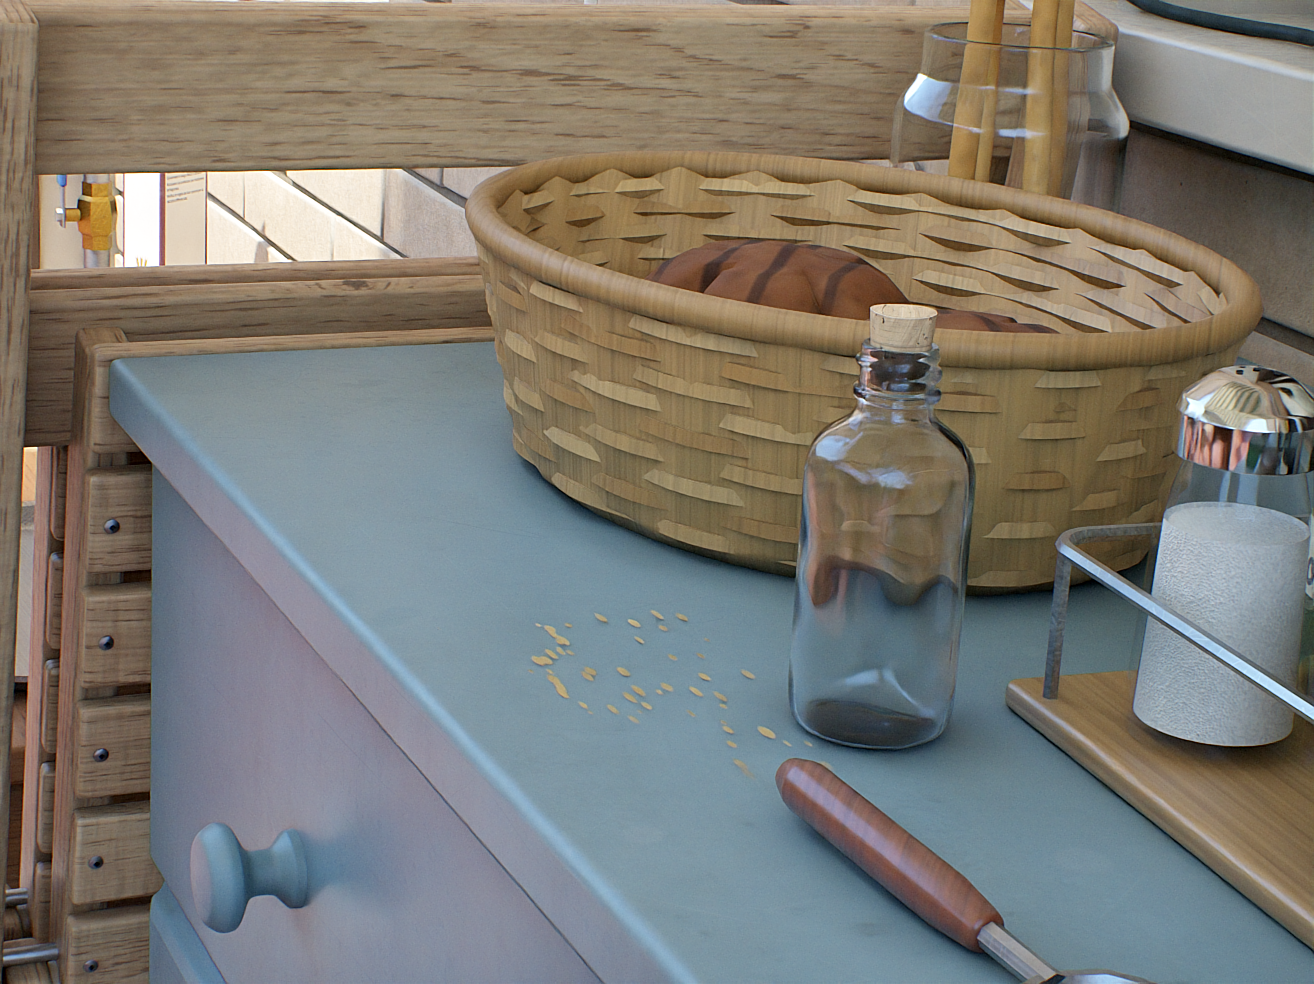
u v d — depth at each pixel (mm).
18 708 1623
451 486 811
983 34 968
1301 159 957
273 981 832
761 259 846
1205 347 718
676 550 764
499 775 604
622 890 550
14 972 1058
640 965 533
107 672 995
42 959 1065
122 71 921
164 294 970
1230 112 993
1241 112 987
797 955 526
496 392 918
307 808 785
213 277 1028
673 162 926
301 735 786
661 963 524
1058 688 654
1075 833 591
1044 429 708
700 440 734
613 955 545
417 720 650
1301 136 956
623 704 648
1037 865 573
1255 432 591
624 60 994
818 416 713
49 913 1103
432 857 684
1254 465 594
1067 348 695
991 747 636
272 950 831
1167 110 1029
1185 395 605
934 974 522
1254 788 601
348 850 751
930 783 613
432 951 689
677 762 616
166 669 935
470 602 712
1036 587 745
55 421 975
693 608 718
